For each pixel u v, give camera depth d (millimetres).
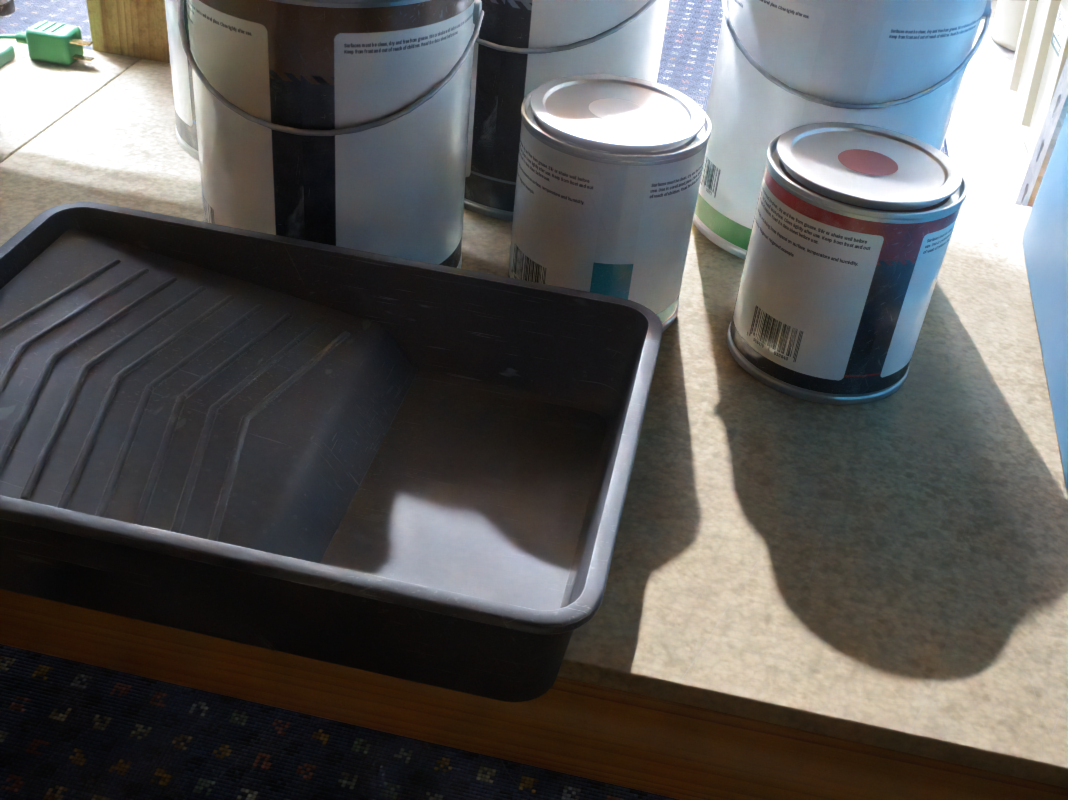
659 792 554
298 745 706
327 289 659
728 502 610
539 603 539
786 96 745
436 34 638
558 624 446
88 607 513
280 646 501
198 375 594
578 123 667
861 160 659
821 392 684
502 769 705
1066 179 764
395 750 709
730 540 588
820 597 561
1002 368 734
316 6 601
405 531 569
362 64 622
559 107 683
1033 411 699
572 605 454
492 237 810
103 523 467
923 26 708
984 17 757
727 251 822
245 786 681
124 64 990
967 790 512
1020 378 726
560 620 447
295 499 548
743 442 652
